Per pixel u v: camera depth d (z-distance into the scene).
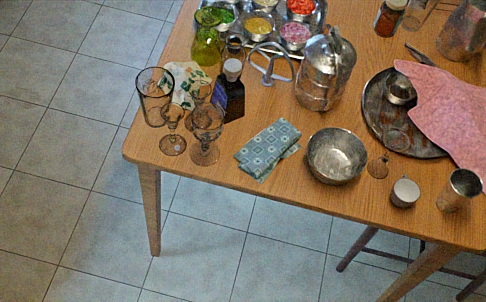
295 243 2.078
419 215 1.341
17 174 2.109
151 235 1.829
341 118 1.466
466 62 1.614
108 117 2.280
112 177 2.143
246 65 1.526
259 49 1.421
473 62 1.617
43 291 1.896
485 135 1.471
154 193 1.550
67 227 2.021
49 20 2.514
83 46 2.457
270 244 2.066
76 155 2.176
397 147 1.279
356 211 1.330
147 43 2.502
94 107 2.299
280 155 1.375
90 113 2.282
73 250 1.980
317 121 1.453
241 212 2.121
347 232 2.122
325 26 1.398
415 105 1.512
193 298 1.935
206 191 2.152
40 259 1.951
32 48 2.423
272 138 1.388
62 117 2.258
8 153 2.151
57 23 2.510
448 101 1.500
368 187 1.367
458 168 1.289
